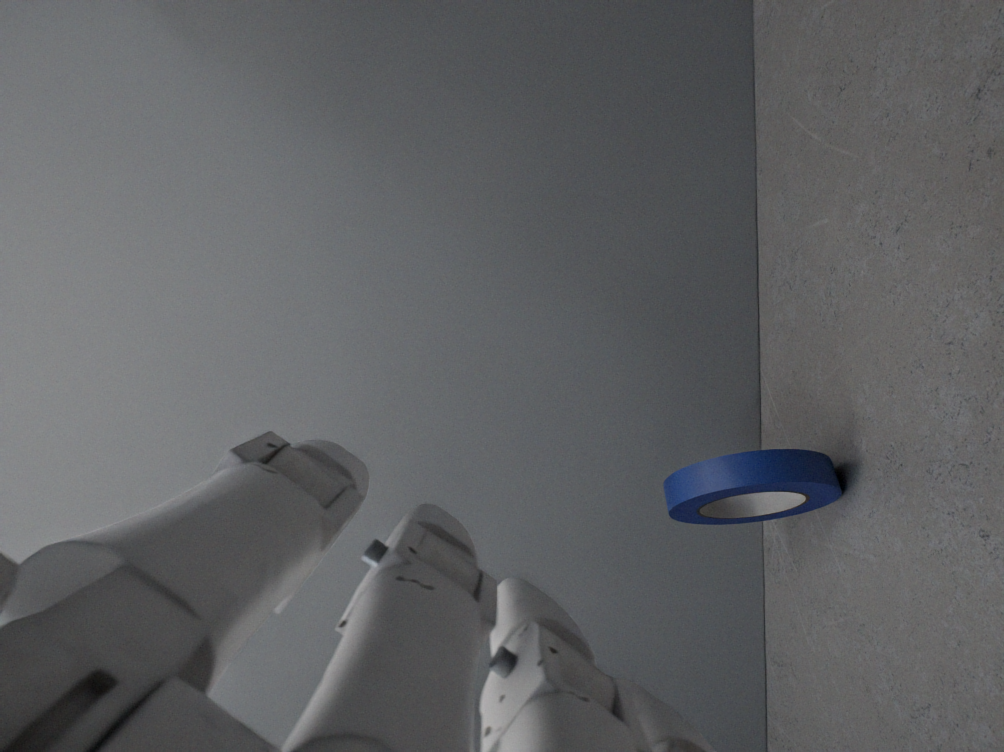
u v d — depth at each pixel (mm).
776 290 532
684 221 566
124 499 608
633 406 582
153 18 565
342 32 561
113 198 581
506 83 560
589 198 567
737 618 597
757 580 593
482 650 609
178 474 603
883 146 376
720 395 579
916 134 347
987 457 308
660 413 582
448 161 568
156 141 575
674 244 568
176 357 593
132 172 579
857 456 423
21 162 581
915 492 365
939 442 342
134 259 586
